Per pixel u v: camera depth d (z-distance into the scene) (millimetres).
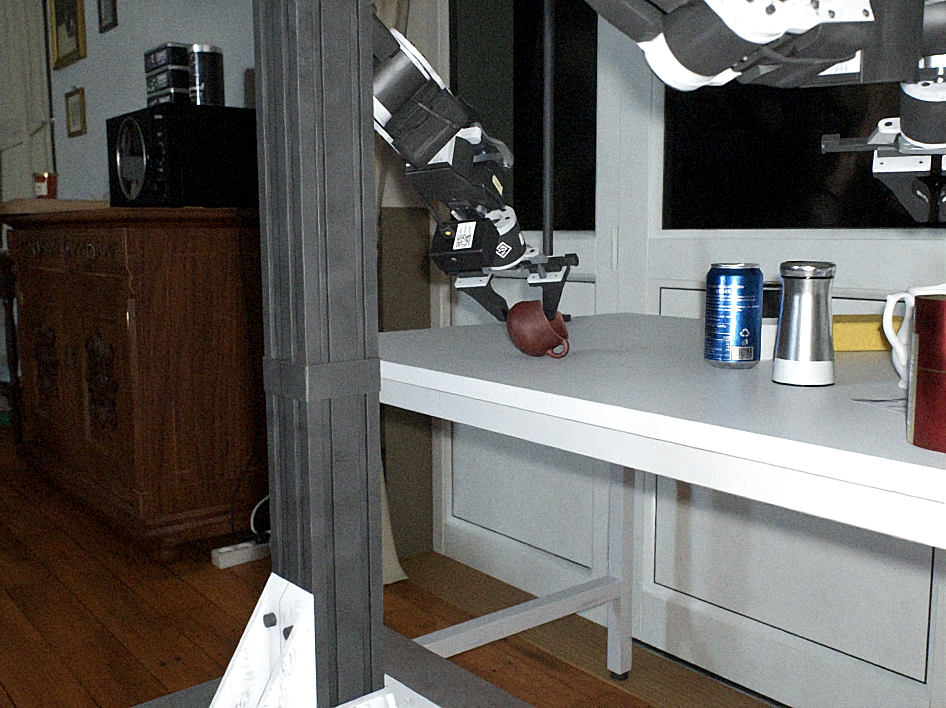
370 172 665
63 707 1793
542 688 1858
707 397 904
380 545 703
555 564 2256
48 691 1856
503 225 1089
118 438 2666
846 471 683
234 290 2596
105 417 2711
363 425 690
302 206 632
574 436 920
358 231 672
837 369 1079
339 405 667
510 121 2673
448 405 1082
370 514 694
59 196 4696
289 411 670
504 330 1513
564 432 931
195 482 2580
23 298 3374
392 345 1323
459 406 1065
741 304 1064
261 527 2876
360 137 658
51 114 4682
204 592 2361
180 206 2767
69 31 4314
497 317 1204
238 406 2638
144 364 2465
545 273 1115
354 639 695
